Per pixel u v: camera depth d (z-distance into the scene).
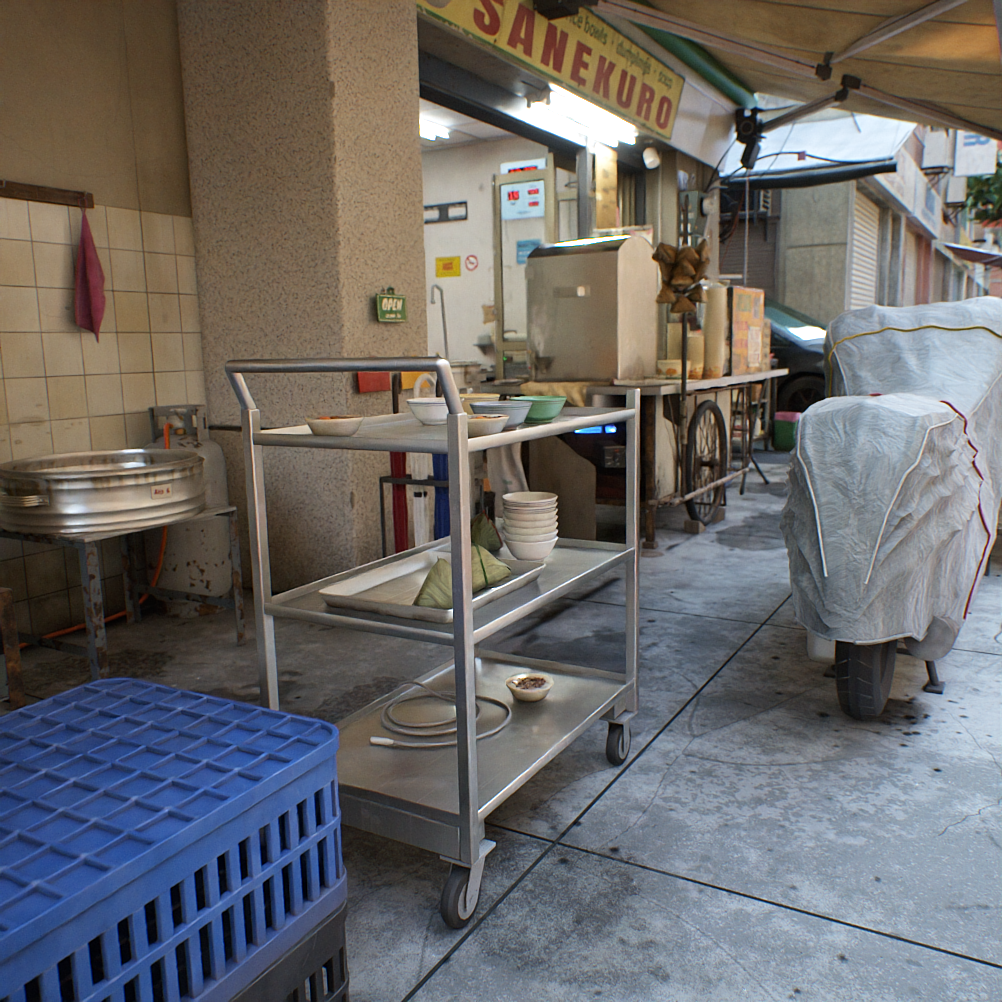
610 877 1.682
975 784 2.001
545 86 5.444
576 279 4.305
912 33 4.934
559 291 4.320
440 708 2.000
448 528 3.331
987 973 1.407
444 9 4.322
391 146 3.515
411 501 3.782
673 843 1.792
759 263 11.225
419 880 1.686
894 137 8.763
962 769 2.071
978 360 2.839
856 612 1.936
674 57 6.654
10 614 2.329
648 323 4.570
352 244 3.354
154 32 3.425
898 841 1.781
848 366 2.943
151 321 3.497
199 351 3.707
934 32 4.864
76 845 0.958
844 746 2.201
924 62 5.497
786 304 11.075
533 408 1.849
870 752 2.166
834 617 1.958
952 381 2.749
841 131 9.836
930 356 2.851
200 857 1.001
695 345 4.850
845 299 10.744
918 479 1.913
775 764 2.116
